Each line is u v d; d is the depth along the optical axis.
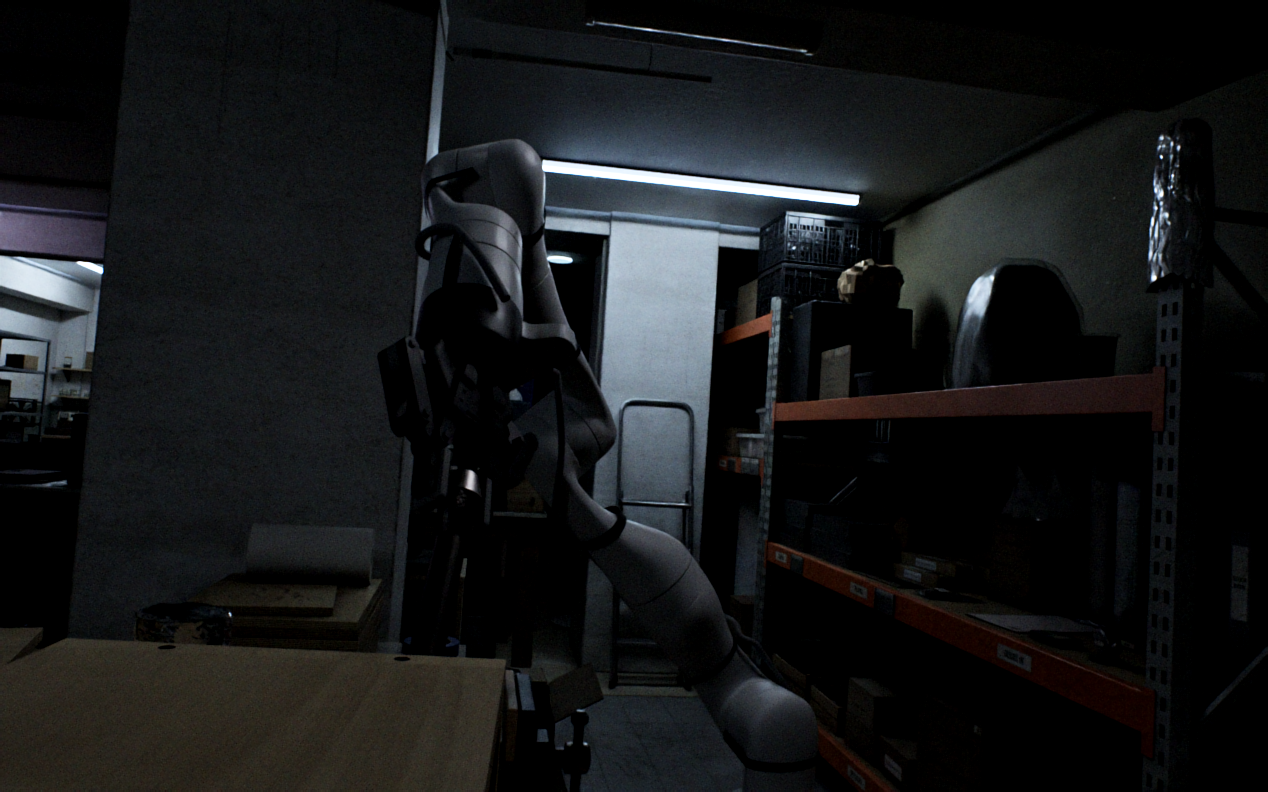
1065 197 3.071
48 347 9.854
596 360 4.849
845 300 4.011
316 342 1.986
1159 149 1.767
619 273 4.766
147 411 1.926
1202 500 2.391
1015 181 3.379
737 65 2.828
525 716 0.952
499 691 0.351
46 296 10.049
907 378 3.232
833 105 3.102
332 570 1.738
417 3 2.055
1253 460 2.241
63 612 5.166
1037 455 3.123
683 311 4.808
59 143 5.153
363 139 2.022
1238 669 1.812
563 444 0.908
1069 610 2.608
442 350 0.585
